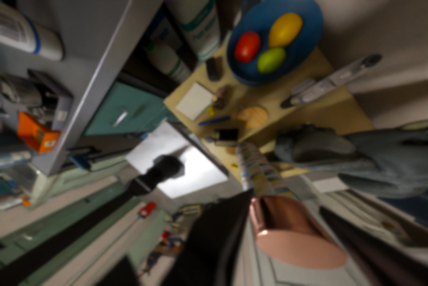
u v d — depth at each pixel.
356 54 0.187
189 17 0.273
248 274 0.794
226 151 0.358
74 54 0.199
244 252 0.938
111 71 0.213
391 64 0.164
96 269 1.278
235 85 0.276
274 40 0.196
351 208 0.555
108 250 1.434
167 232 1.544
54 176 0.570
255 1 0.239
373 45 0.165
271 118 0.283
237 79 0.250
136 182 0.302
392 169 0.099
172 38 0.411
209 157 0.418
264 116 0.276
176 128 0.395
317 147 0.157
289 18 0.169
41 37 0.175
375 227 0.408
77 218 1.426
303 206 0.078
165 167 0.384
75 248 1.269
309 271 0.675
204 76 0.288
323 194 0.655
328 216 0.061
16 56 0.246
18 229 1.100
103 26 0.163
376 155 0.108
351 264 0.622
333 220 0.057
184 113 0.337
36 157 0.468
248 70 0.254
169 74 0.399
